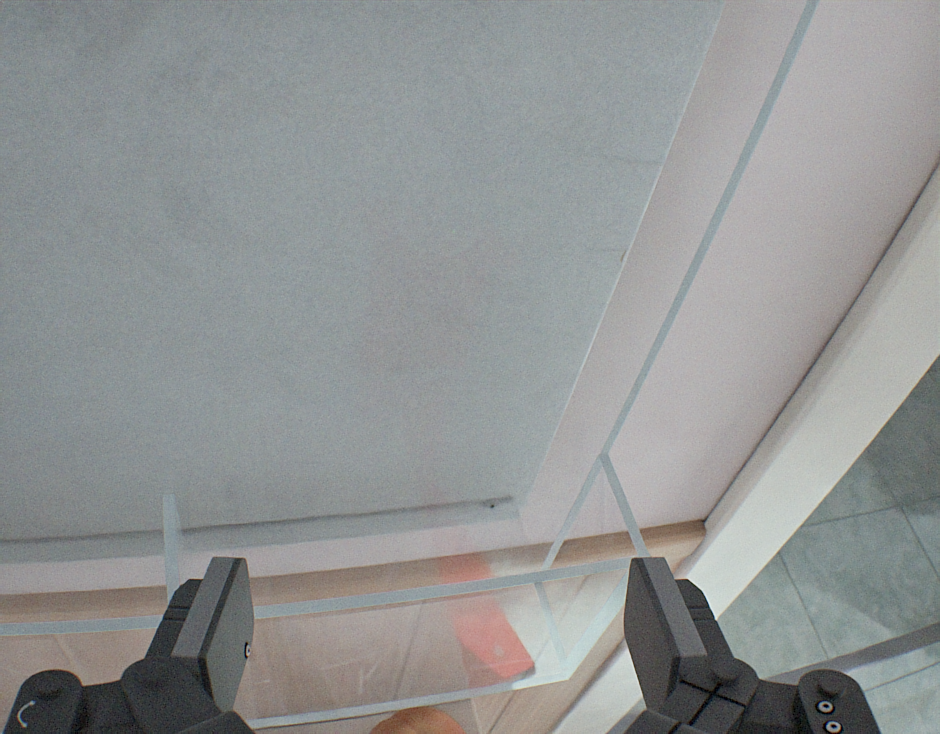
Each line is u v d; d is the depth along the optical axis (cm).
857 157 29.1
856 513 183.0
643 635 16.7
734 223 30.2
